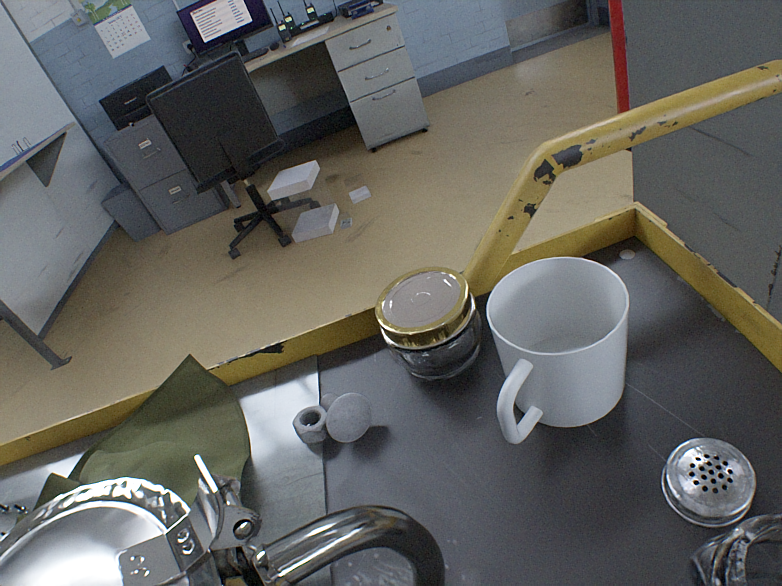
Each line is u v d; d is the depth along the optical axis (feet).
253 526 0.380
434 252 5.947
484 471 0.957
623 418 0.936
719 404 0.876
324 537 0.456
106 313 7.925
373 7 8.596
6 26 8.064
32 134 8.115
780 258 1.702
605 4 10.744
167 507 0.416
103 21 8.843
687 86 1.881
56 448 1.475
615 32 2.485
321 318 5.683
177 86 5.655
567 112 7.845
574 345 1.110
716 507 0.699
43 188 8.018
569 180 6.181
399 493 0.983
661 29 1.886
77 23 8.619
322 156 10.180
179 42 9.412
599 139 1.057
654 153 2.357
